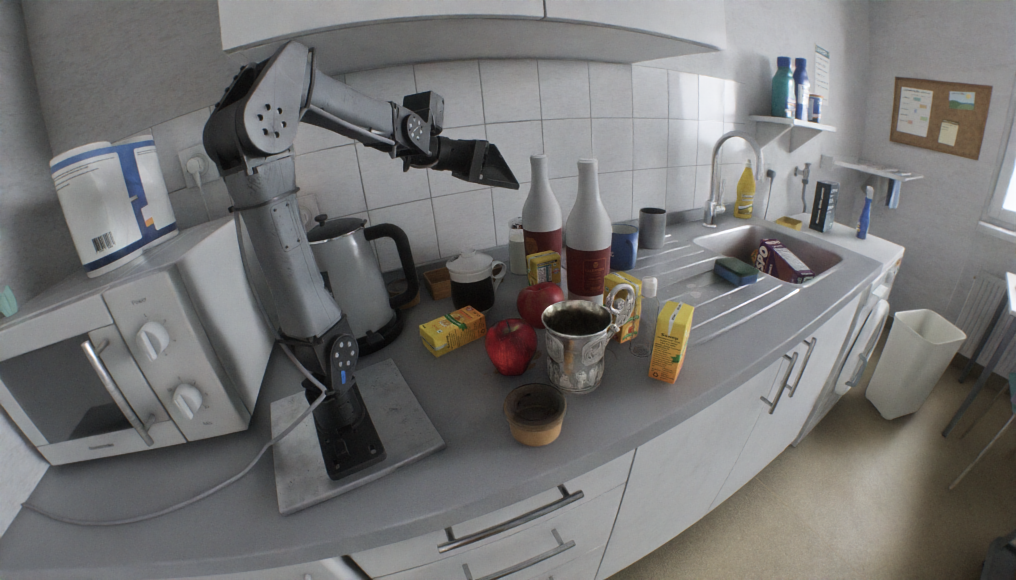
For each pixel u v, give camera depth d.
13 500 0.215
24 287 0.334
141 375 0.332
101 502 0.279
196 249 0.389
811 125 0.951
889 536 0.660
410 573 0.441
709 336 0.541
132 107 0.469
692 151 1.027
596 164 0.542
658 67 0.874
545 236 0.700
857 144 1.542
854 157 1.546
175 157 0.550
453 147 0.568
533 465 0.377
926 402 1.065
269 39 0.330
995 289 0.871
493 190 0.853
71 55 0.350
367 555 0.387
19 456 0.252
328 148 0.680
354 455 0.379
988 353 0.925
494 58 0.727
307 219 0.687
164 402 0.357
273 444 0.404
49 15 0.287
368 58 0.557
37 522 0.214
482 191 0.844
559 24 0.468
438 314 0.713
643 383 0.475
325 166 0.691
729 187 1.159
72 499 0.267
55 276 0.421
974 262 1.010
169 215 0.491
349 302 0.570
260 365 0.535
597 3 0.445
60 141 0.407
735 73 0.977
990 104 0.721
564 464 0.373
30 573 0.160
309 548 0.291
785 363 0.648
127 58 0.421
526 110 0.797
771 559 0.793
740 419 0.654
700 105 0.967
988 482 0.583
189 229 0.549
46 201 0.398
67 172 0.280
